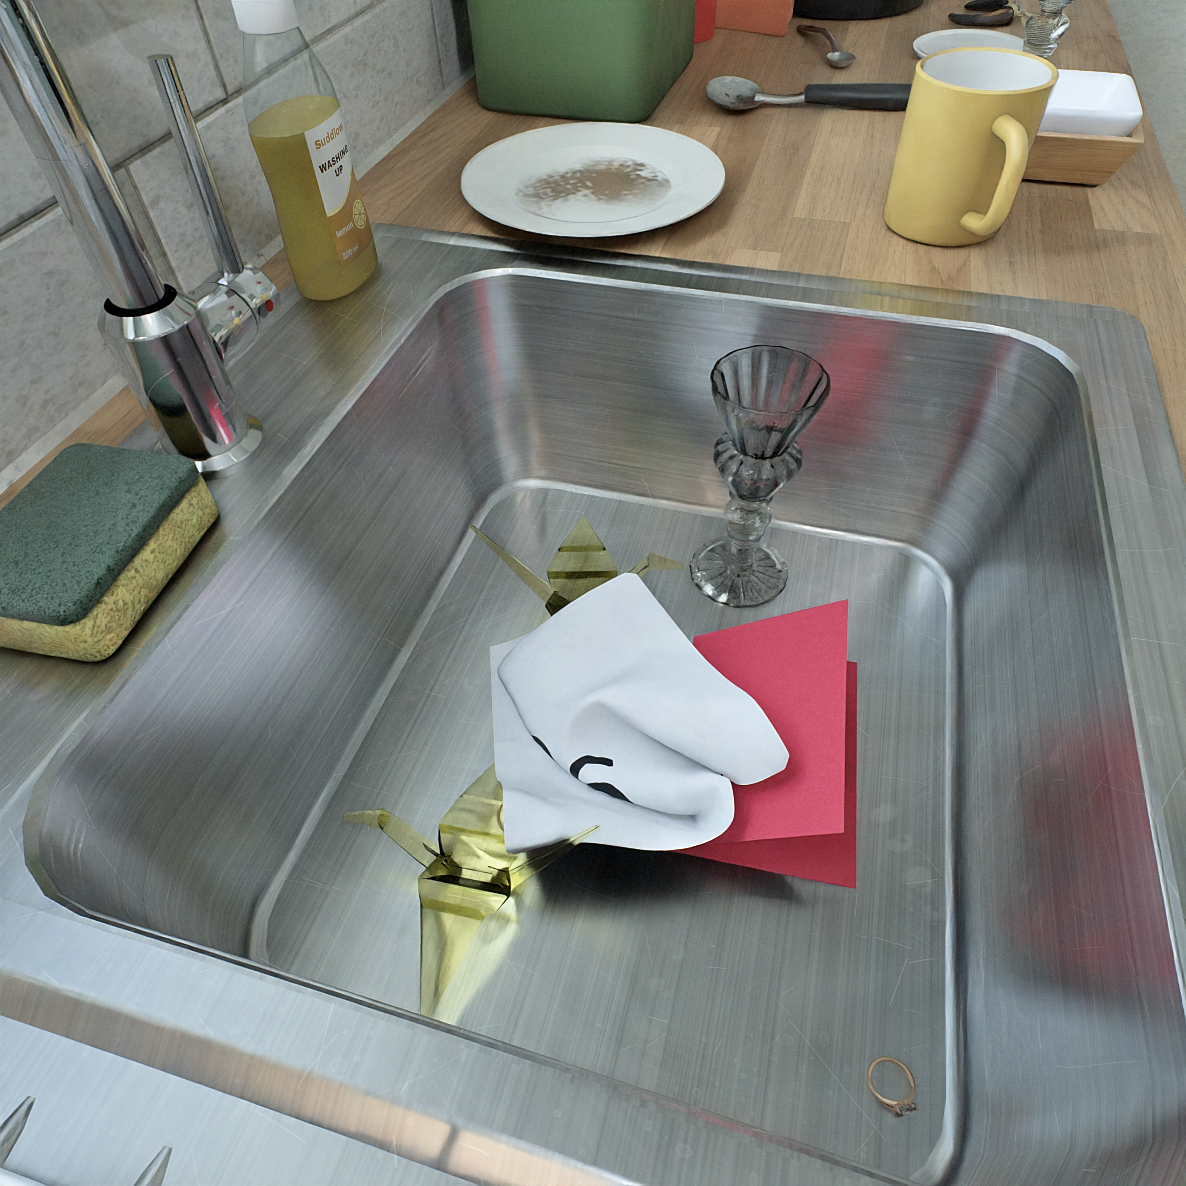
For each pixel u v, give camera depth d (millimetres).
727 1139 221
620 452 619
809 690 462
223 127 506
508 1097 228
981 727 459
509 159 636
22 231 396
